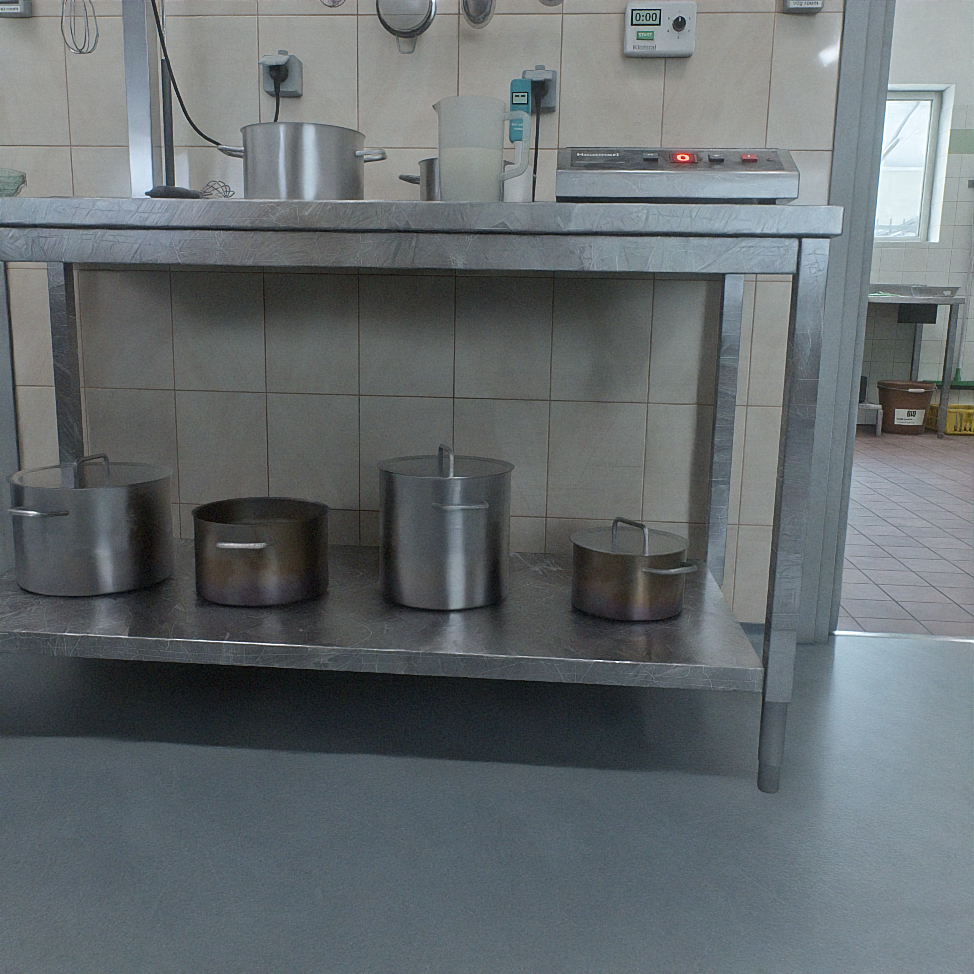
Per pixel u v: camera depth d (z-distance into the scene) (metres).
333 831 1.301
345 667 1.458
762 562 2.078
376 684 1.817
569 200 1.369
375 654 1.450
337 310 2.058
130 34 1.820
